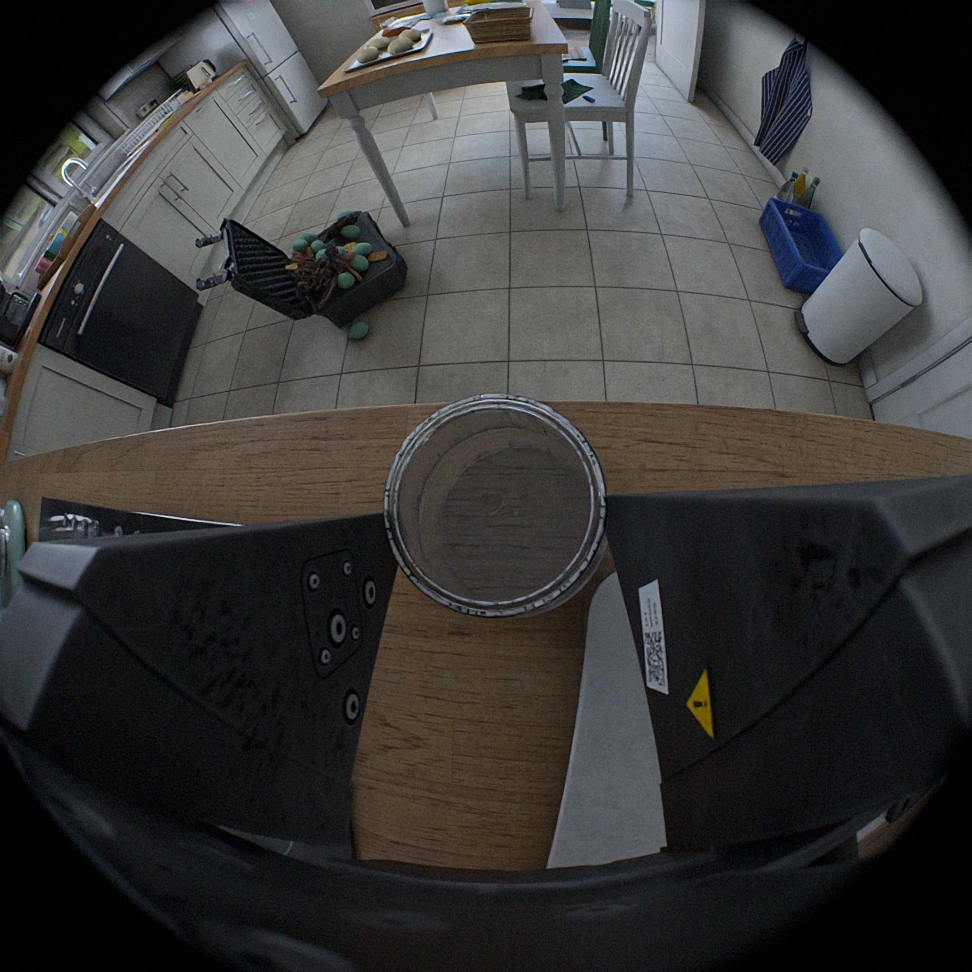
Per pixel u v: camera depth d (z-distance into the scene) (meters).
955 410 0.464
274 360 1.361
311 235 1.229
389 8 0.996
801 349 1.004
